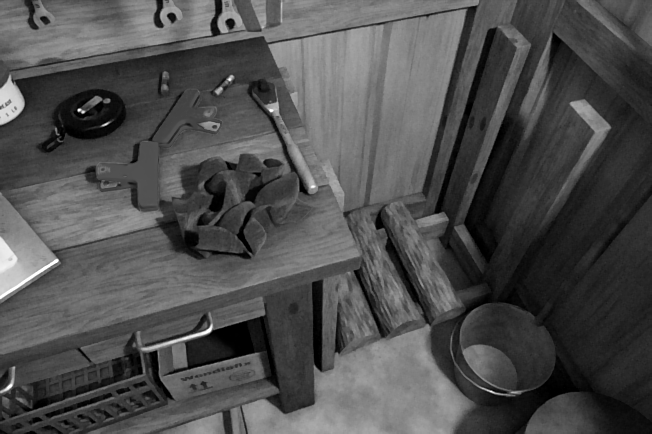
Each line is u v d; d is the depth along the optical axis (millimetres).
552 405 1031
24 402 1227
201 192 741
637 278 1080
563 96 1158
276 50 1113
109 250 708
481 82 1280
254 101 902
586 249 1237
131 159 813
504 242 1364
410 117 1418
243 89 921
